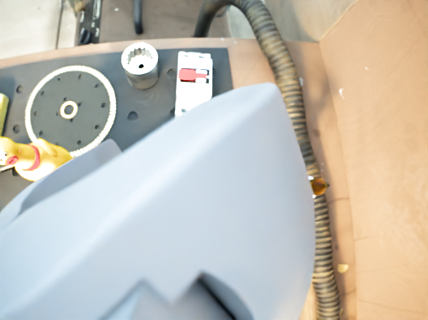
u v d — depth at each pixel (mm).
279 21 512
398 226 263
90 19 667
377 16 256
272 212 67
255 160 61
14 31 1156
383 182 287
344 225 350
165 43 346
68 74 313
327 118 370
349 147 349
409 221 246
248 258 59
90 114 310
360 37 293
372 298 302
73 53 323
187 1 671
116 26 627
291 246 76
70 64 317
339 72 350
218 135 52
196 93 266
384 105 273
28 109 297
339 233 347
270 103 75
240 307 67
